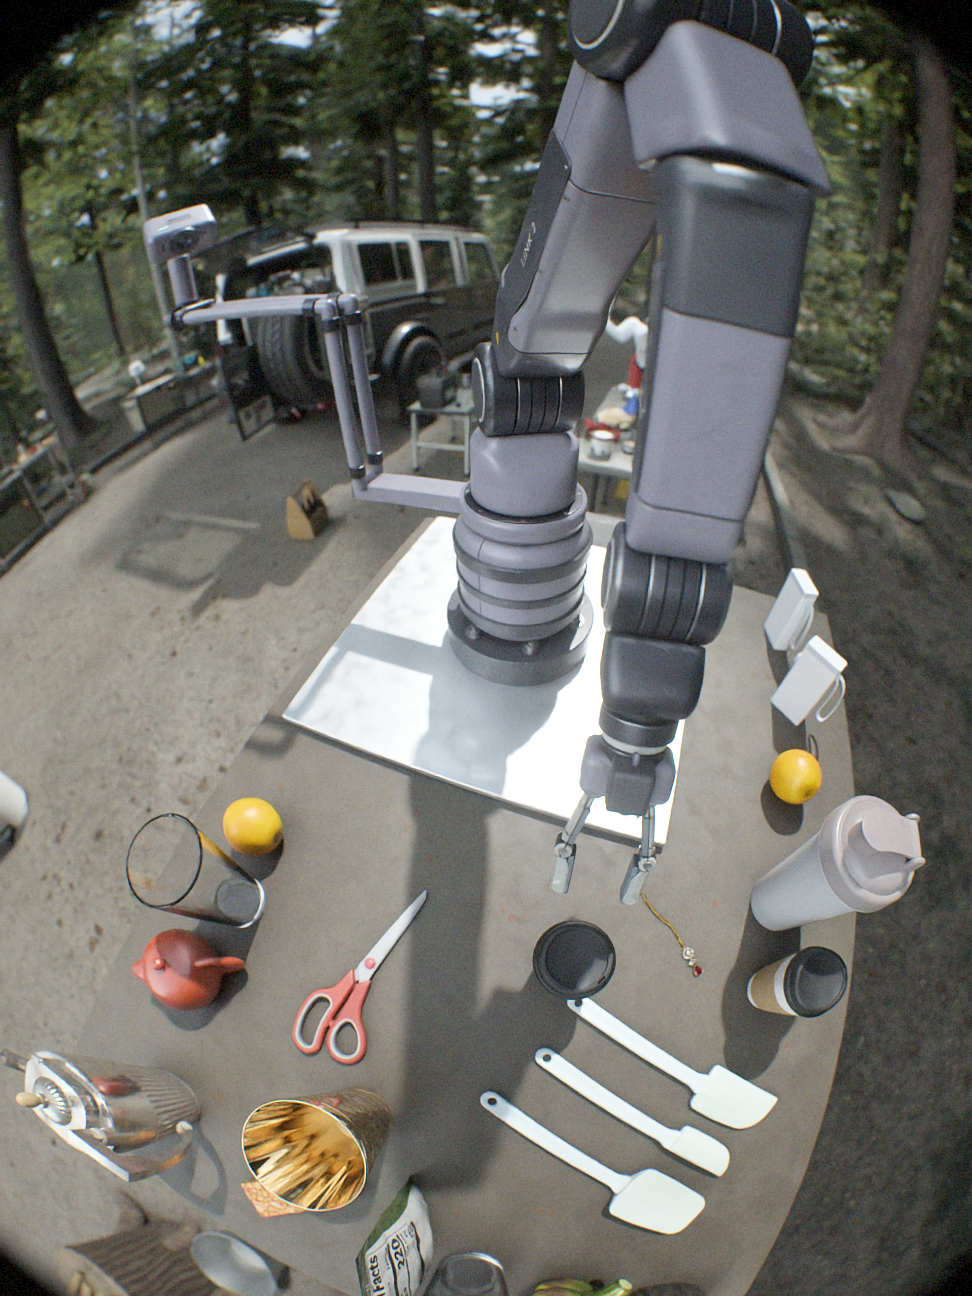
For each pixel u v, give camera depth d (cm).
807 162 5.7
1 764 145.8
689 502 16.4
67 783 144.4
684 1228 17.3
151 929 37.3
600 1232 18.4
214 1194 17.7
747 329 11.0
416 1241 14.9
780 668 61.6
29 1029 70.4
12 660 196.3
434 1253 17.0
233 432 416.3
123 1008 30.2
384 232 242.2
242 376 186.8
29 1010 75.8
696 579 19.3
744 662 62.5
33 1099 9.7
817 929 37.1
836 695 57.9
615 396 207.7
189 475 346.5
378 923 40.7
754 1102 25.5
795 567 216.7
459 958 38.6
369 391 49.4
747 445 14.0
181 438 435.7
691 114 5.7
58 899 110.1
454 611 61.3
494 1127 27.3
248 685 181.8
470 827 47.8
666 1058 30.3
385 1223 14.8
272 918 40.2
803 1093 25.3
